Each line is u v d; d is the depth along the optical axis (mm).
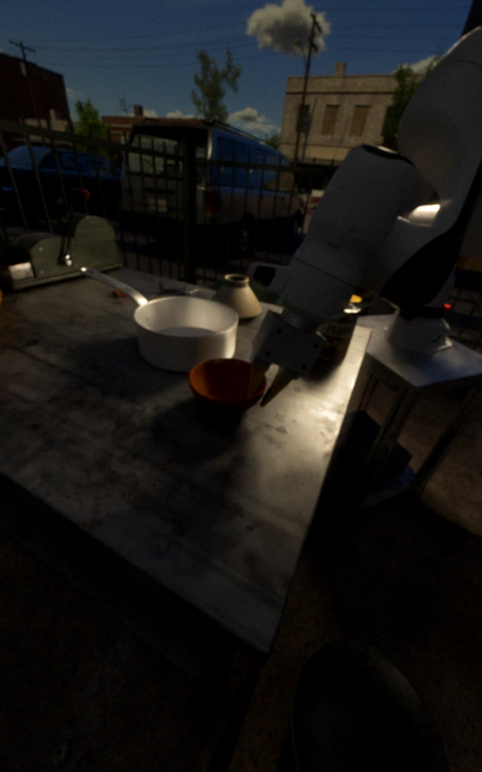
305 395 517
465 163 377
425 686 785
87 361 543
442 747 528
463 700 770
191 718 697
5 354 537
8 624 812
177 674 761
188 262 2734
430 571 1033
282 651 818
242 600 254
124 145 1821
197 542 291
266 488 351
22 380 479
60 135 1494
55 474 340
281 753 670
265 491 347
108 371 522
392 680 625
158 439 400
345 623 885
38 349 562
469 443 1615
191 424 430
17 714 682
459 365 862
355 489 1013
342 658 674
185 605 257
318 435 435
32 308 714
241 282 736
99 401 453
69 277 903
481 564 1069
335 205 301
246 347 648
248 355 619
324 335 615
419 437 1618
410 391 758
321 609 909
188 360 525
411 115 414
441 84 388
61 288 847
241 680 763
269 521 317
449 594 977
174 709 711
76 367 524
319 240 318
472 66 381
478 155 375
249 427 436
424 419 1757
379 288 388
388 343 946
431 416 1788
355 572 1007
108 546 282
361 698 702
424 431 1664
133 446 385
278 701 738
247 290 755
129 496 326
